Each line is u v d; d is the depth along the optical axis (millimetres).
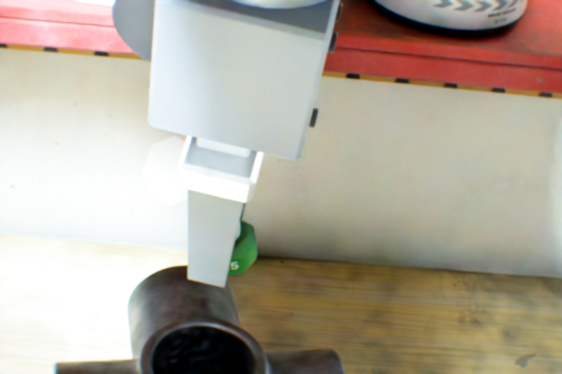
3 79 588
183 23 298
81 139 612
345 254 667
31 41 423
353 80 592
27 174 627
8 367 567
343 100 600
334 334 615
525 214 651
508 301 654
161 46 307
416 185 636
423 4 435
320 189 637
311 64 301
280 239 659
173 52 308
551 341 631
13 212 643
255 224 652
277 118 322
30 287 616
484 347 621
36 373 567
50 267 631
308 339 610
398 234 658
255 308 625
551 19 469
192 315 492
